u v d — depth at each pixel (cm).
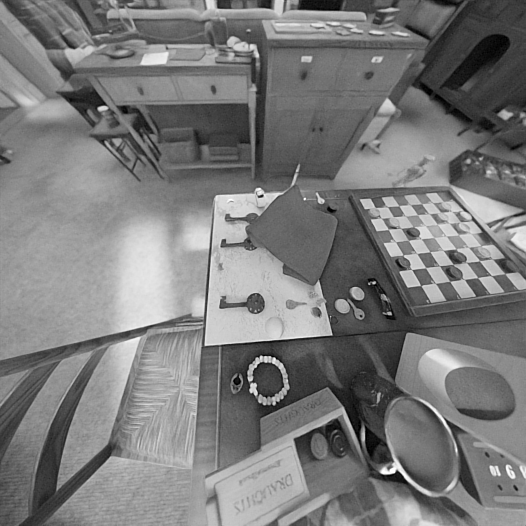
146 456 37.0
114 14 76.3
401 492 14.5
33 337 83.6
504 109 150.9
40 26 106.8
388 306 25.8
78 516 57.5
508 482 17.2
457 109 213.0
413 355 22.3
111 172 143.8
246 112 120.4
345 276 29.5
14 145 160.5
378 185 141.8
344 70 73.5
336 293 28.1
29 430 67.6
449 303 26.0
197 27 81.0
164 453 36.3
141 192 133.0
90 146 161.3
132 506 59.0
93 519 57.3
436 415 15.7
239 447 19.3
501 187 127.3
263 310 26.3
